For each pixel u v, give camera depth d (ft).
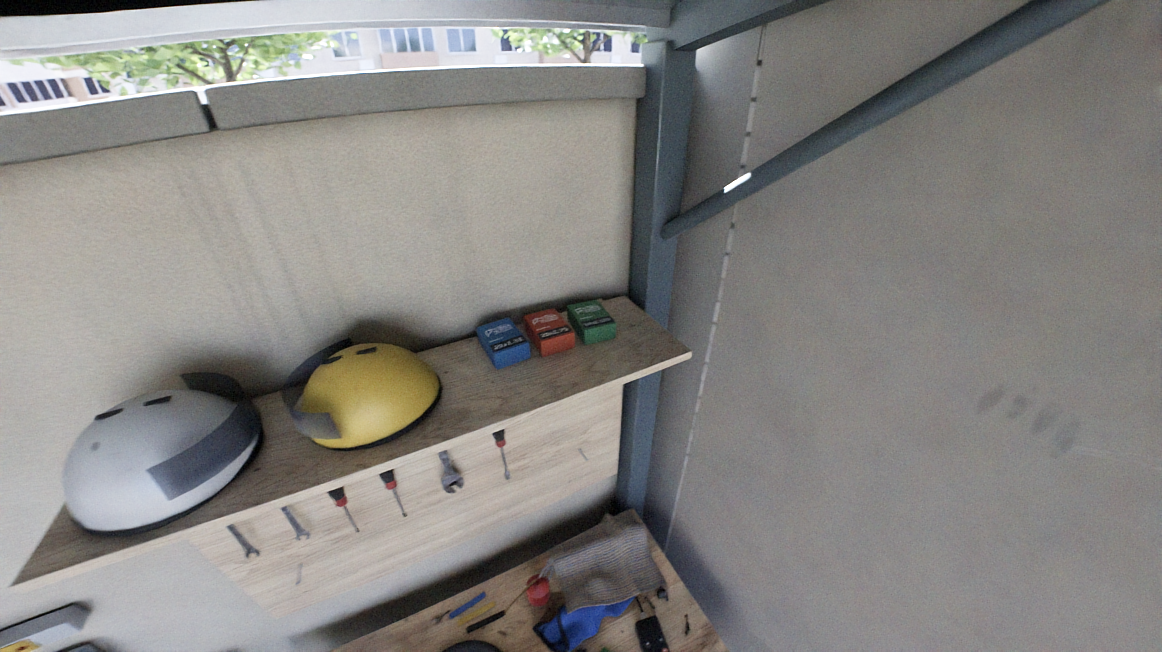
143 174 1.642
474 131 2.274
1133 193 1.032
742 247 2.704
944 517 1.841
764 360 2.777
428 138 2.179
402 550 3.493
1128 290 1.094
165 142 1.632
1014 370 1.461
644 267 3.070
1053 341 1.320
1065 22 0.900
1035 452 1.436
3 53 1.265
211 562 2.763
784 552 3.030
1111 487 1.217
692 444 3.908
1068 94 1.111
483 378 2.457
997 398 1.539
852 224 1.971
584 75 2.285
